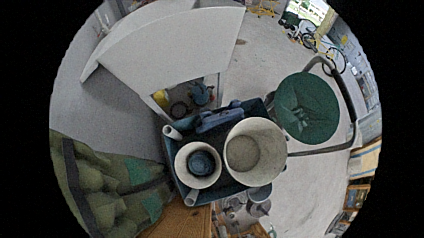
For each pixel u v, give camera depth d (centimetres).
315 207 75.7
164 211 46.9
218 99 80.5
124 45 18.6
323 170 88.1
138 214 22.0
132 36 17.6
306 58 131.7
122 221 13.4
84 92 18.7
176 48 29.9
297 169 90.1
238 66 116.0
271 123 47.2
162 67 35.8
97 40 17.4
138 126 62.4
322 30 77.9
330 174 85.8
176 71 41.2
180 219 36.2
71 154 6.4
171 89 107.6
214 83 109.6
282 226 73.7
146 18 39.5
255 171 60.0
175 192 82.4
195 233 24.5
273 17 167.5
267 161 57.3
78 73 12.5
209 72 49.4
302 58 130.0
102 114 30.8
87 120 20.9
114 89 41.2
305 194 82.5
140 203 25.4
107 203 10.2
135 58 25.7
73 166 5.7
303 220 72.5
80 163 8.7
